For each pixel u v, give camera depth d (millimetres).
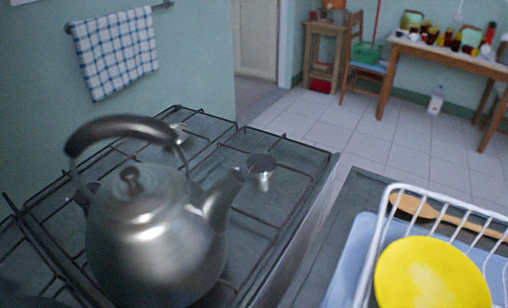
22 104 768
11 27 652
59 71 853
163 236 273
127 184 292
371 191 453
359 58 2287
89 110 1024
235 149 583
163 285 276
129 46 999
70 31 829
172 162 607
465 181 1728
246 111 2468
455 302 256
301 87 2917
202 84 1624
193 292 306
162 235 273
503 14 1810
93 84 929
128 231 263
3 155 752
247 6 2560
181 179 328
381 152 1996
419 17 2051
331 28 2404
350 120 2367
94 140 240
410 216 406
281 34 2558
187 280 291
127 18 946
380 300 259
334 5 2345
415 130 2265
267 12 2498
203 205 323
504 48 1727
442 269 292
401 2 2238
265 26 2596
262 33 2657
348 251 355
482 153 2007
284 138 643
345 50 2685
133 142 671
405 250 314
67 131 960
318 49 2847
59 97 887
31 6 681
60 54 833
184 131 641
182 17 1291
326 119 2370
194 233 300
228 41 1695
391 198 426
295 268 602
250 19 2629
